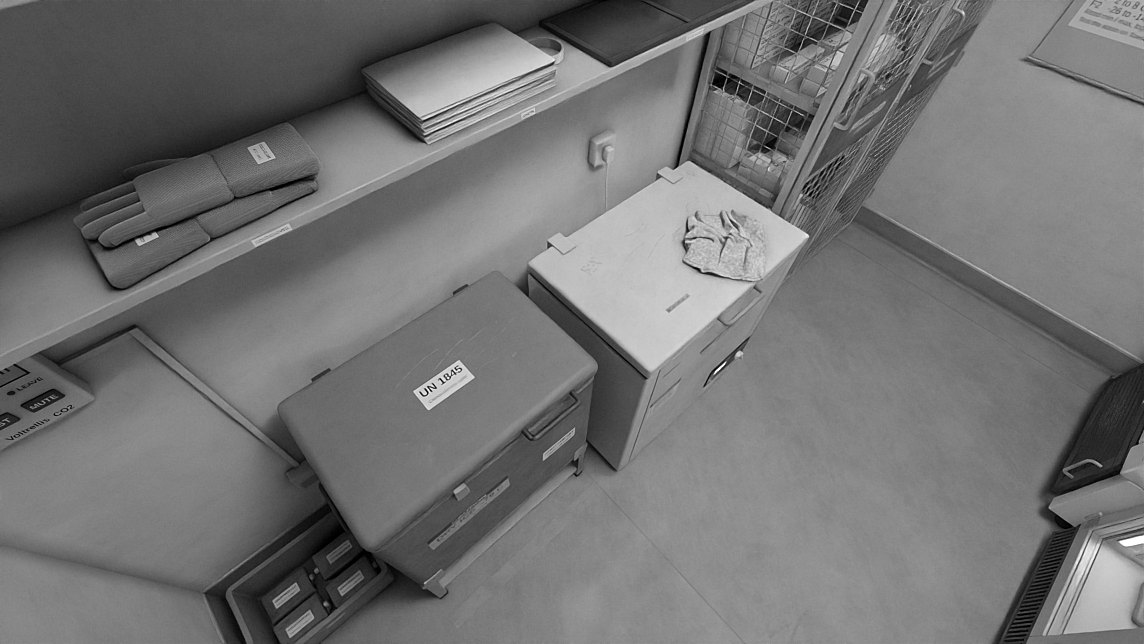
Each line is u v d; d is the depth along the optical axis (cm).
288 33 82.5
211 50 77.0
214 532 149.2
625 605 176.3
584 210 177.9
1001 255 246.2
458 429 120.6
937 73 199.7
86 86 69.9
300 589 173.5
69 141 72.3
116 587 128.2
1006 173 226.8
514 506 162.4
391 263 130.3
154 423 111.5
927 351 242.5
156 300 94.9
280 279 110.6
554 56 103.1
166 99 76.9
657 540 189.1
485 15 104.7
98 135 74.1
